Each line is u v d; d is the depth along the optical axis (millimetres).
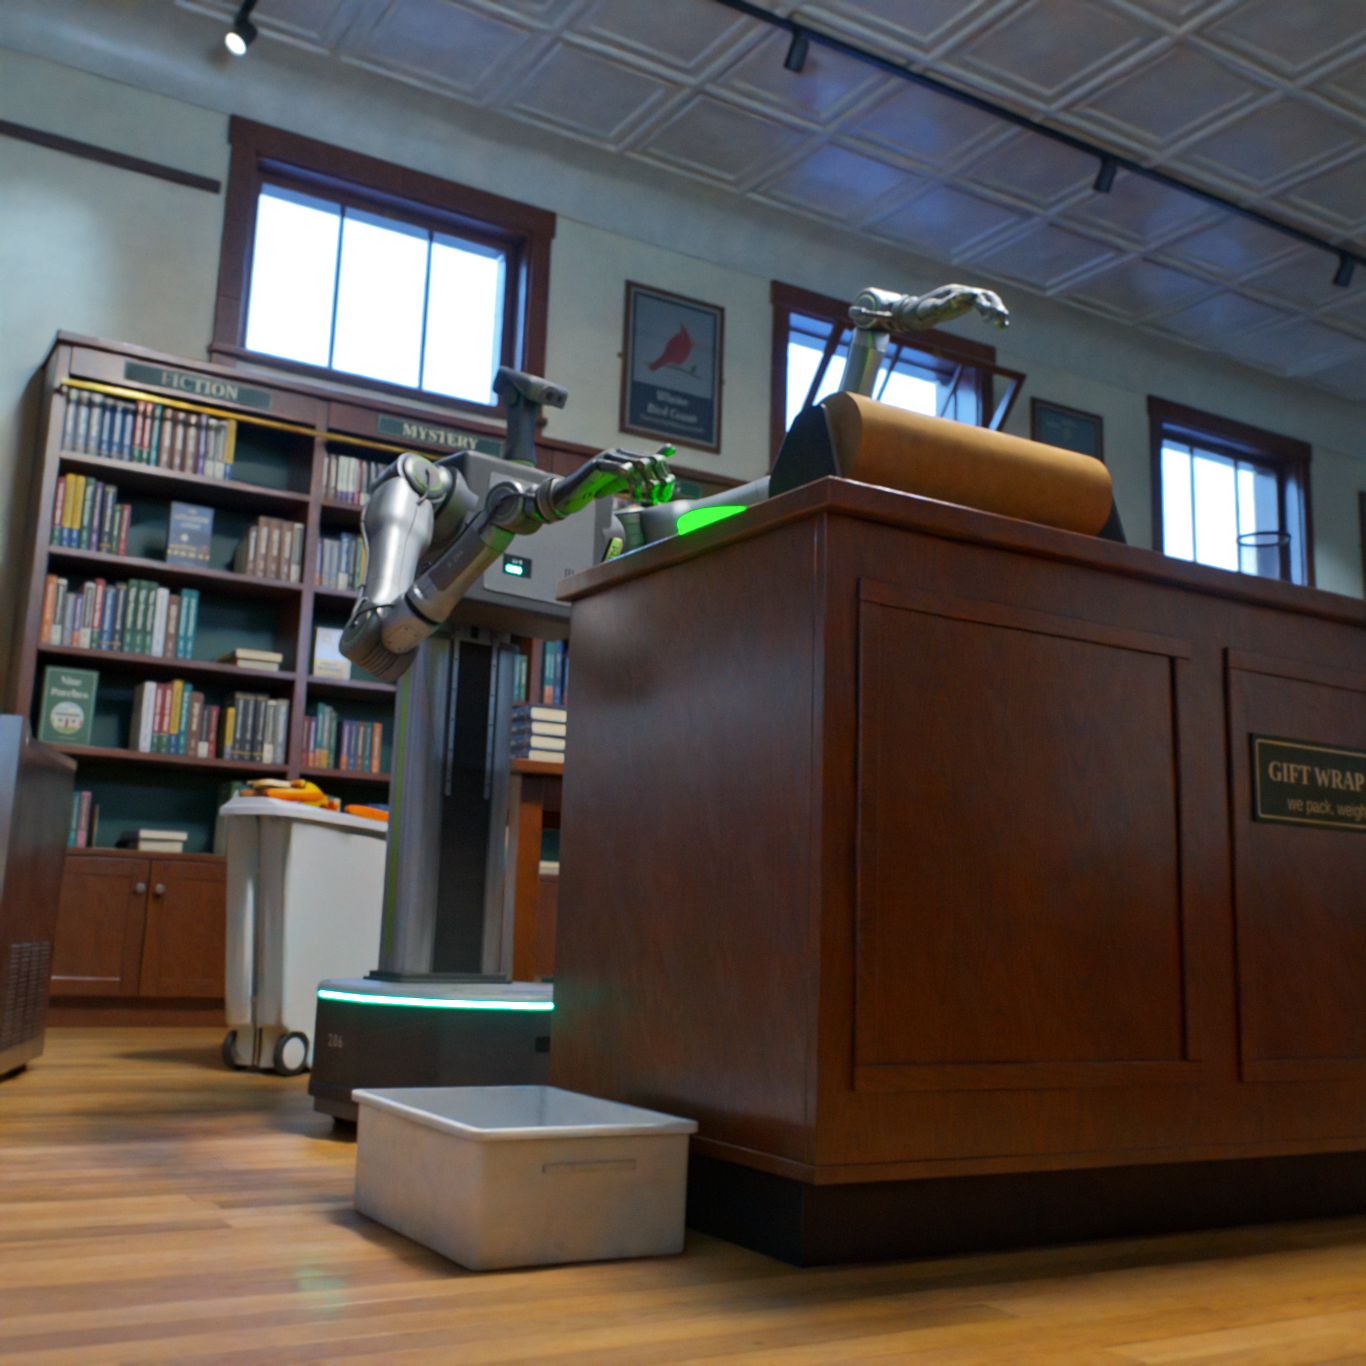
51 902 3419
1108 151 6041
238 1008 3528
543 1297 1509
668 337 6460
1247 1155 2009
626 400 6295
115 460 4891
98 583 4828
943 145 6064
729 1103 1809
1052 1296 1600
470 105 5869
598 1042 2098
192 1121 2670
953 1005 1785
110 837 4996
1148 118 5809
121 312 5277
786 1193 1724
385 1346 1314
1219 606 2139
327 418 5291
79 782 4970
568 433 6150
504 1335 1364
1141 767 2010
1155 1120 1930
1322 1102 2102
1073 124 5834
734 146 6128
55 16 5254
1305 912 2141
